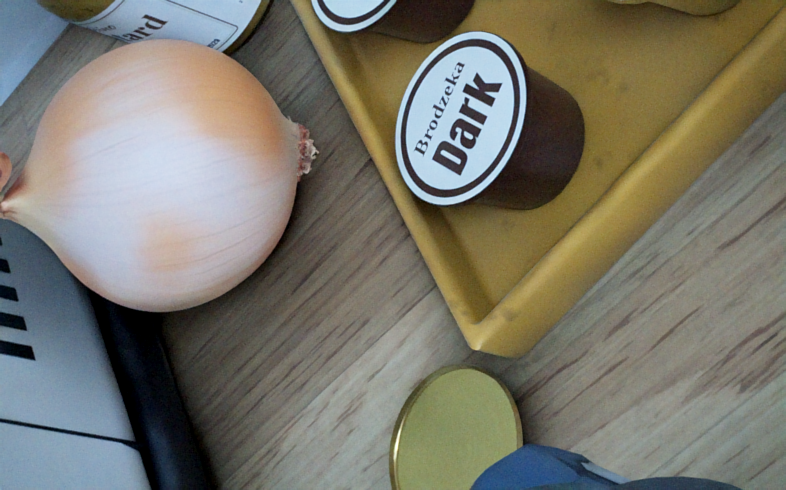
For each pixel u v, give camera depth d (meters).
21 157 0.645
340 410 0.495
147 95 0.481
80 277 0.502
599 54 0.447
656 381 0.419
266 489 0.510
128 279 0.490
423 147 0.441
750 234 0.409
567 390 0.438
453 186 0.430
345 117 0.521
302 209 0.526
